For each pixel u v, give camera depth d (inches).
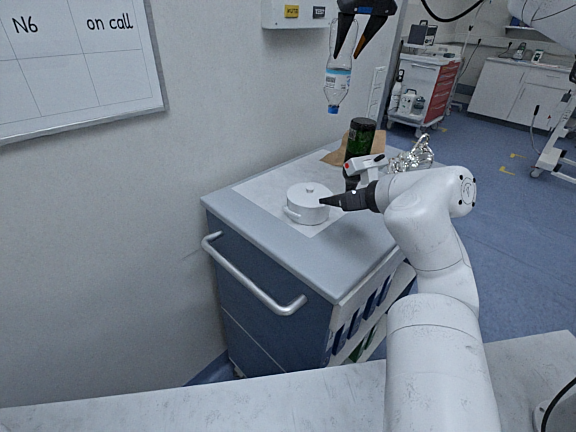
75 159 22.53
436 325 9.76
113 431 18.87
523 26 167.96
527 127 171.20
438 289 15.07
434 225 14.00
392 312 11.36
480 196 108.15
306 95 38.49
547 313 66.24
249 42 29.00
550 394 21.65
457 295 14.08
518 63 160.07
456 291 14.35
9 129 18.58
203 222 35.22
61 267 25.33
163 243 32.28
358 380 22.20
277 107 35.68
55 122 20.21
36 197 21.73
